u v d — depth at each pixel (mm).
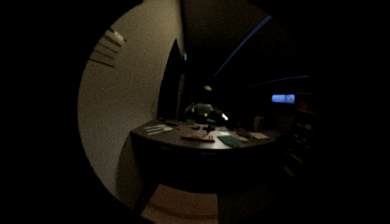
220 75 3599
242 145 502
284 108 1889
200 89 4579
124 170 230
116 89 250
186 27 901
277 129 1002
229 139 599
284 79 1189
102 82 122
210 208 152
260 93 3992
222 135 703
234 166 541
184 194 287
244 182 622
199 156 460
